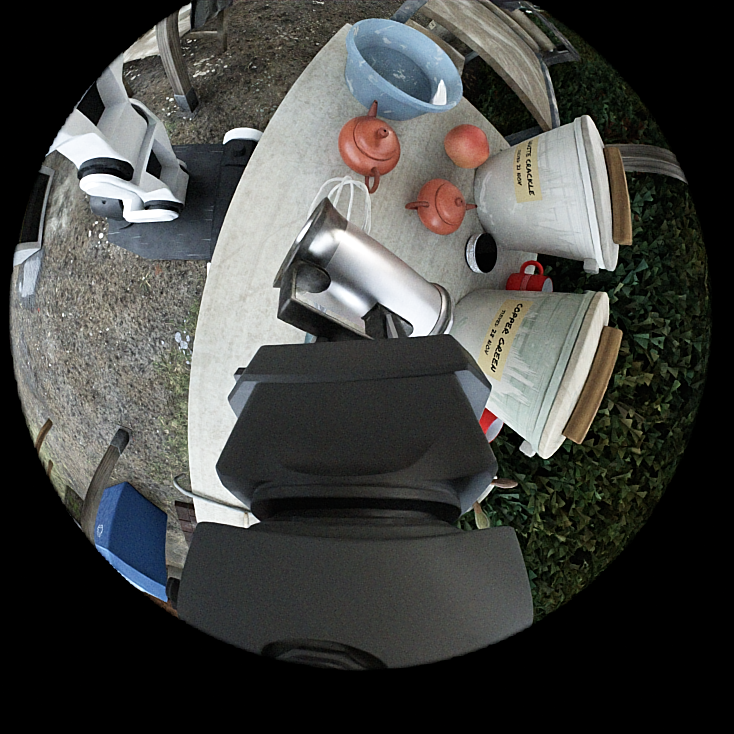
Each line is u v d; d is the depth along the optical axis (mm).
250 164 229
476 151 284
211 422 271
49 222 319
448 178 346
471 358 93
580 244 231
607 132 333
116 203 388
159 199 451
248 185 235
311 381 79
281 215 260
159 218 504
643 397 263
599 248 200
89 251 546
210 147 599
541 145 220
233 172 647
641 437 218
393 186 310
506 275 461
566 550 225
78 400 568
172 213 510
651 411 215
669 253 205
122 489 643
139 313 733
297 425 62
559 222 240
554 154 200
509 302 307
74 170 346
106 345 663
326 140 257
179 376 853
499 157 311
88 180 155
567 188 200
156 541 575
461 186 361
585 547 181
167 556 859
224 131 717
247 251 253
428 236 352
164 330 800
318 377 80
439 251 367
